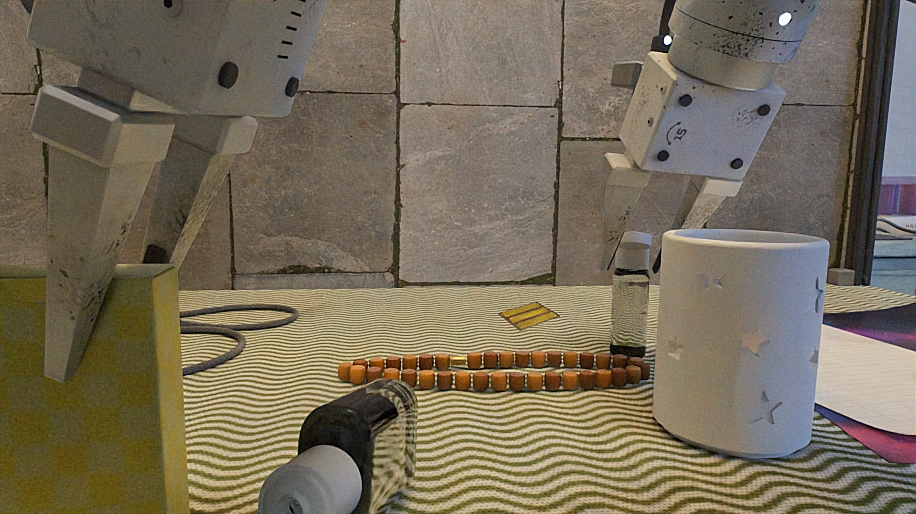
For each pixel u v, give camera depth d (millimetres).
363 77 604
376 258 631
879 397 331
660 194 658
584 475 243
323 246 622
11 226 584
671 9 376
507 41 616
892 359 401
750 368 251
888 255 899
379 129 613
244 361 385
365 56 602
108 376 164
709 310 256
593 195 649
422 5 601
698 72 293
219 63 132
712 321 256
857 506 223
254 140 600
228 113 149
